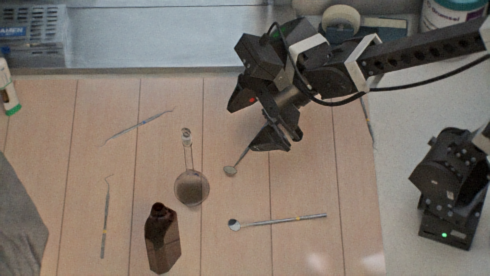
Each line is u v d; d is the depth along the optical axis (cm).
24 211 162.4
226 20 185.9
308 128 173.6
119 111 176.3
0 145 172.4
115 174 168.6
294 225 162.4
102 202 165.4
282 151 170.9
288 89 154.0
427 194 152.7
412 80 179.7
